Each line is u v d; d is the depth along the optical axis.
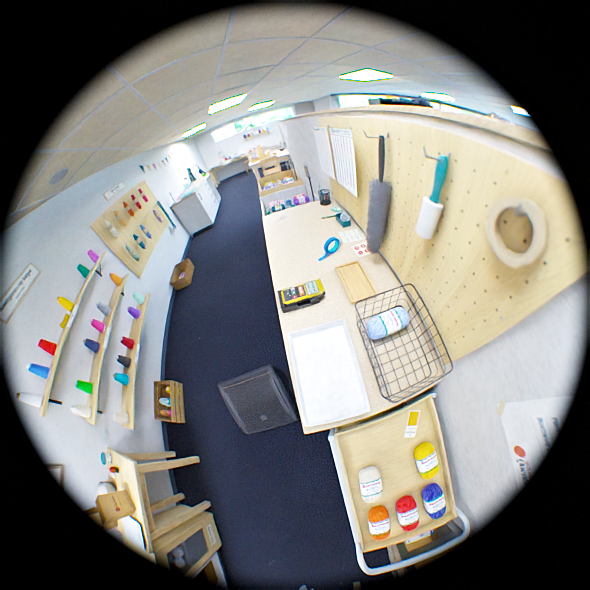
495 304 0.195
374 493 0.297
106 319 1.008
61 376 0.428
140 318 1.427
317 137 0.687
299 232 1.008
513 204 0.088
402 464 0.368
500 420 0.151
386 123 0.282
